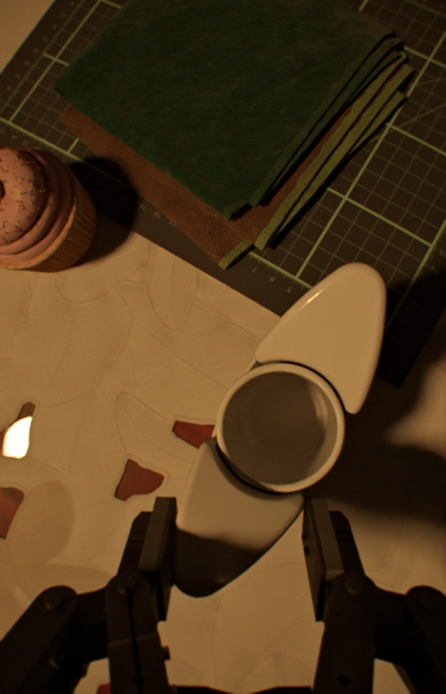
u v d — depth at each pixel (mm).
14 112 258
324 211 227
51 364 237
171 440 224
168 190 233
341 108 220
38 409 235
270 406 209
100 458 227
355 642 94
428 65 231
